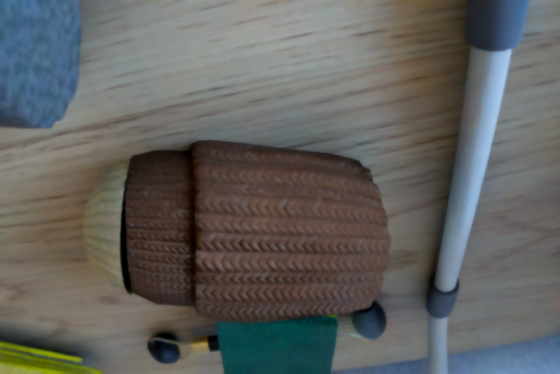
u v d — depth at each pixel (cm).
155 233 11.6
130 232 11.7
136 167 12.4
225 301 12.1
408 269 21.7
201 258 11.4
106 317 24.3
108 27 11.1
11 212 16.7
